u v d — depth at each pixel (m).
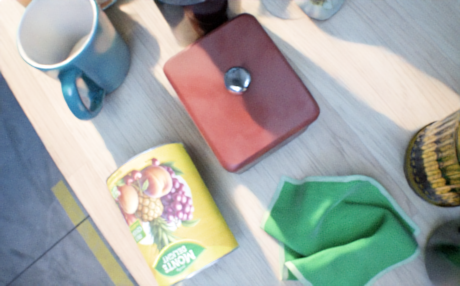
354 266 0.345
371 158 0.373
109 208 0.386
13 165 1.334
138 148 0.393
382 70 0.386
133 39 0.412
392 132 0.375
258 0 0.408
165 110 0.397
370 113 0.380
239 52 0.330
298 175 0.376
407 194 0.365
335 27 0.397
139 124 0.397
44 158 1.328
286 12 0.403
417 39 0.388
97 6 0.317
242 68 0.307
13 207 1.310
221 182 0.381
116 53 0.363
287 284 0.361
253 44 0.330
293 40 0.398
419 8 0.393
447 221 0.357
